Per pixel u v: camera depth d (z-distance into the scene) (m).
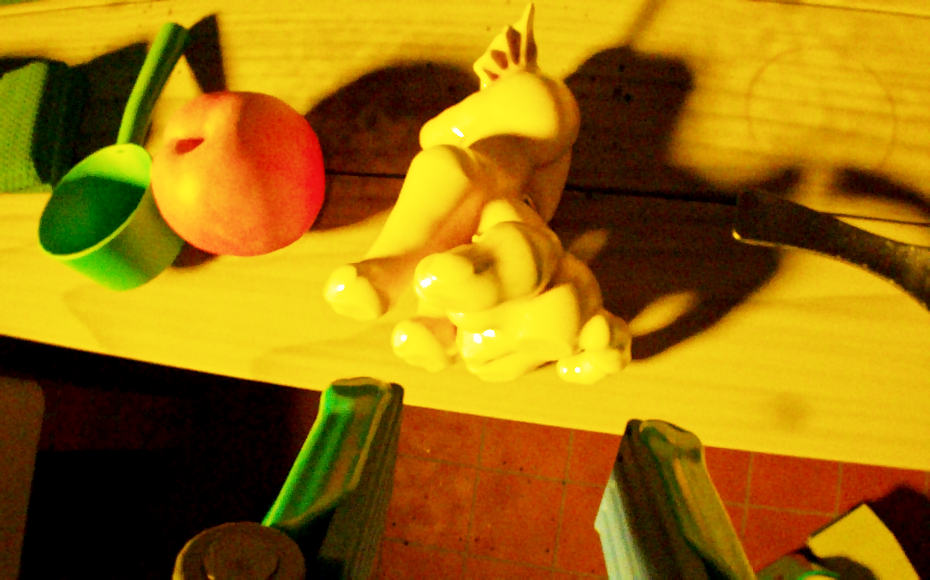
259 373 0.333
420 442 1.197
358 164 0.344
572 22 0.335
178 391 1.318
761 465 1.069
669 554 0.087
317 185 0.304
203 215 0.275
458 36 0.346
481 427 1.180
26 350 1.290
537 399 0.302
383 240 0.251
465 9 0.349
